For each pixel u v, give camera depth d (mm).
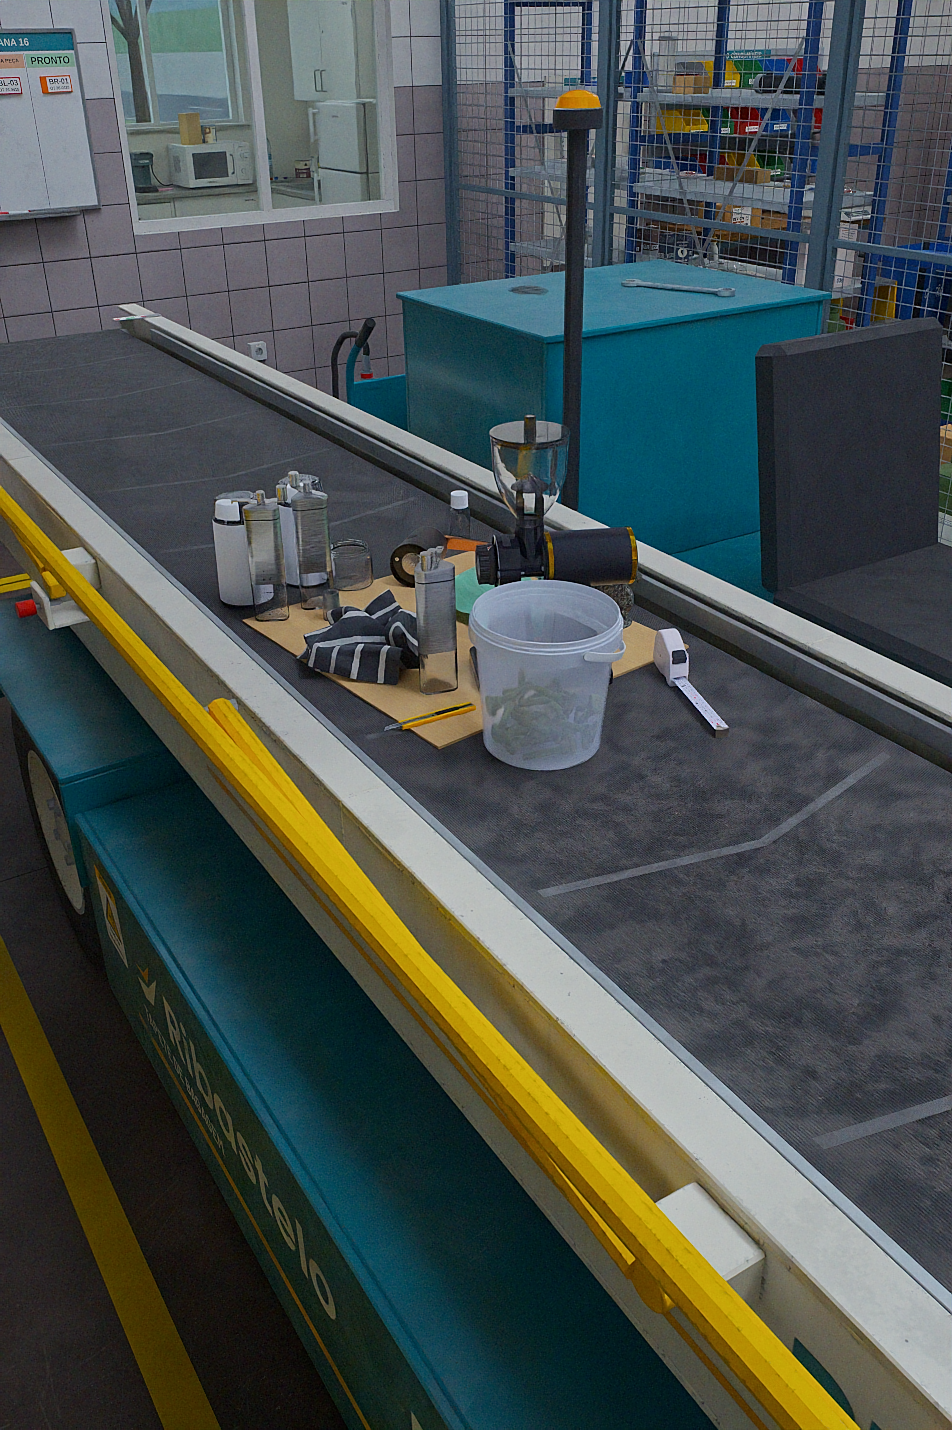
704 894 1330
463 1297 1276
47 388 3351
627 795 1506
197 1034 1684
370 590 2070
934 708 1583
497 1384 1193
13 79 4801
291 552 2061
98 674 2402
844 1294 848
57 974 2673
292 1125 1483
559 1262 1311
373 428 2761
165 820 2072
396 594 2053
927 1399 785
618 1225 823
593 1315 1256
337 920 1540
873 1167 1007
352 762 1485
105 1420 1803
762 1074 1099
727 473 2861
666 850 1403
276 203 8448
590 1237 1154
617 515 2735
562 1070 1109
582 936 1271
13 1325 1940
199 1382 1851
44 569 2144
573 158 2204
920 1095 1074
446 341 2777
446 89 5709
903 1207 972
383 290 6003
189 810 2098
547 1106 901
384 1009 1484
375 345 6099
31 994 2618
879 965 1224
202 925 1823
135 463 2736
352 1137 1465
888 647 2116
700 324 2640
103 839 2026
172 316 5516
